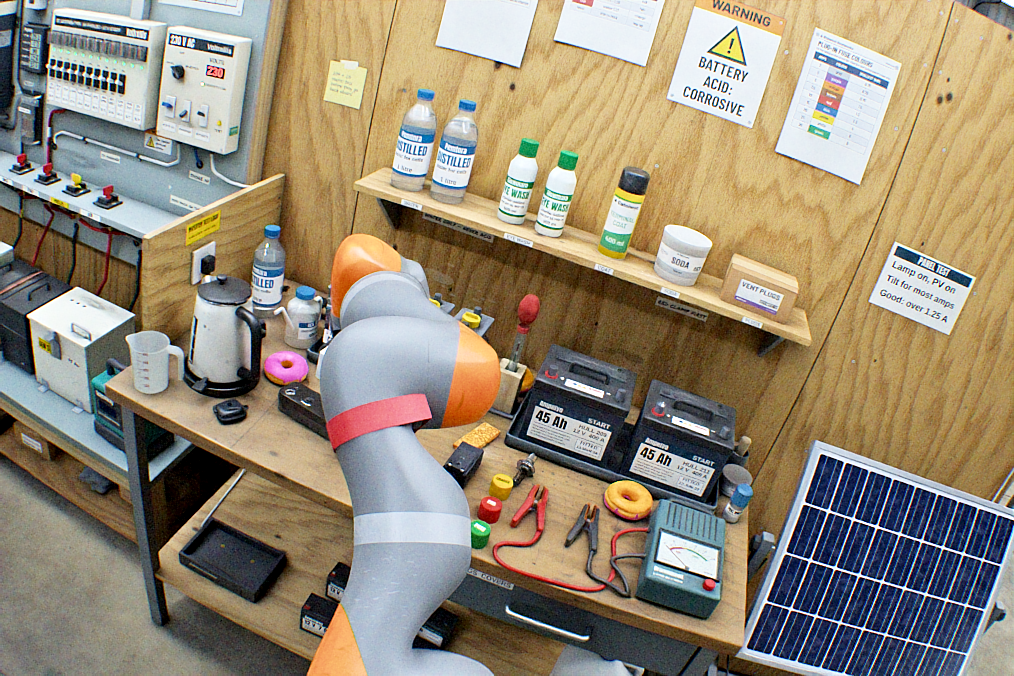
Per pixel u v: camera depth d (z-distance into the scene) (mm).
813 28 1366
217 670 1741
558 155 1642
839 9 1331
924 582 1478
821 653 1479
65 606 1722
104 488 2031
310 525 2031
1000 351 1513
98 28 1651
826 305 1607
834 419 1714
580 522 1379
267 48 1648
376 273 1065
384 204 1676
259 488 2100
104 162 1897
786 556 1525
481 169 1705
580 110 1585
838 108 1418
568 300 1783
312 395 1477
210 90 1640
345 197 1831
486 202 1705
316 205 1864
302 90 1739
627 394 1541
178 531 1849
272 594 1769
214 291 1397
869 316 1585
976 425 1605
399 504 759
